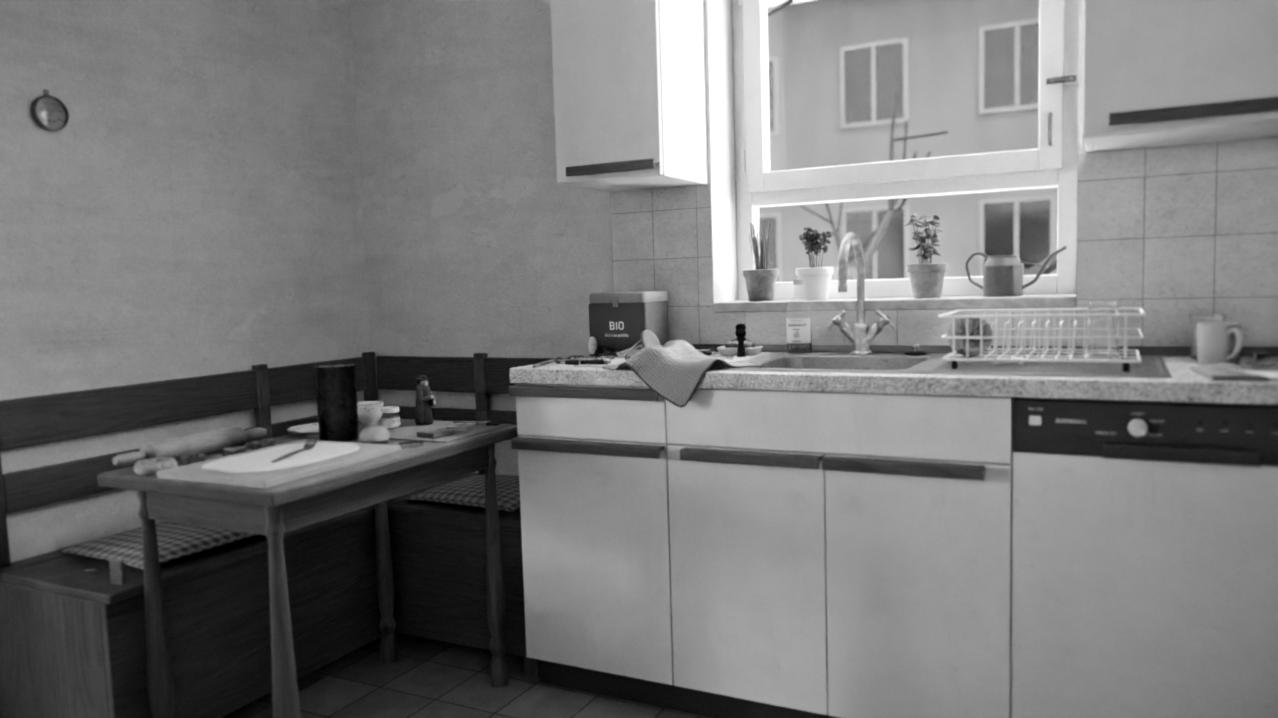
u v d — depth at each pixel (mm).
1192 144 2229
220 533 2420
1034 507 1924
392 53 3326
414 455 2196
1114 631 1875
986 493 1965
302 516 1976
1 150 2336
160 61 2721
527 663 2674
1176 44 1947
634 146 2550
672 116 2581
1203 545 1789
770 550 2204
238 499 1869
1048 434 1895
